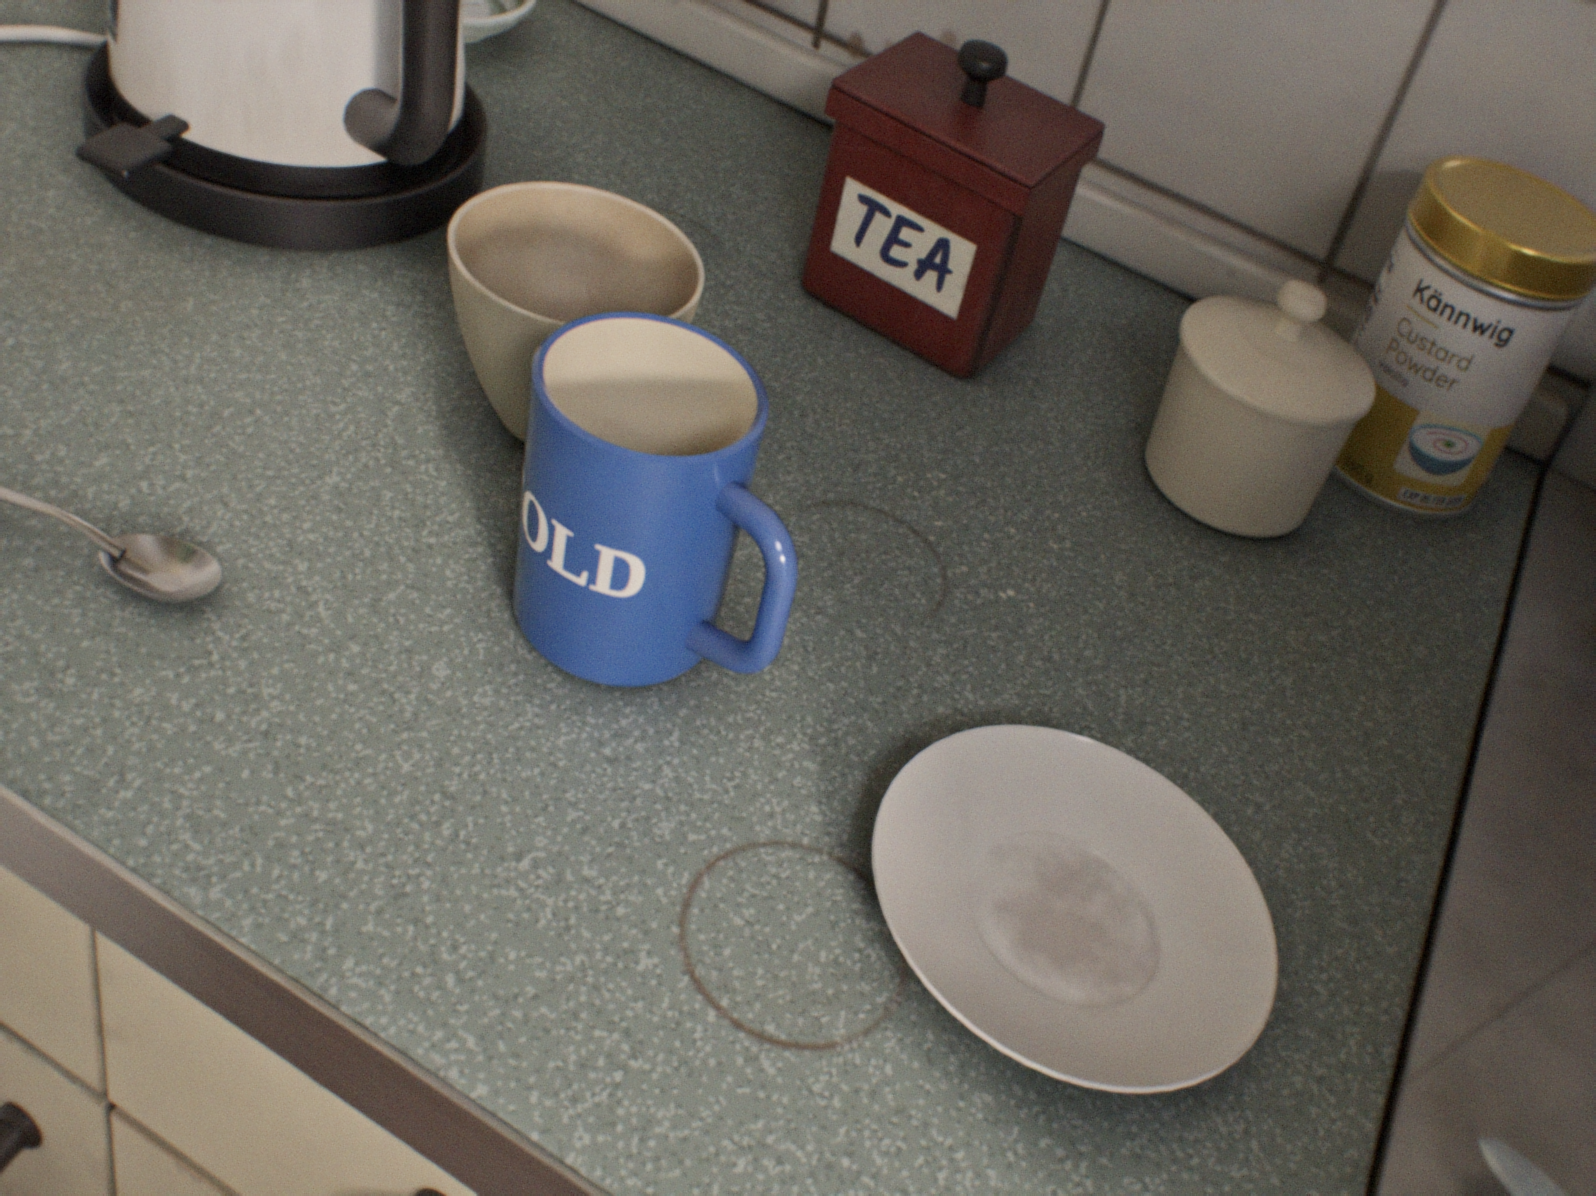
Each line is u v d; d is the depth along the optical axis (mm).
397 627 571
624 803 536
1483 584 742
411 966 475
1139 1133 490
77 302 662
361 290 712
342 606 572
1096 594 673
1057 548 690
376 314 702
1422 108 794
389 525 608
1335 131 818
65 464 593
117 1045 592
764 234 826
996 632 641
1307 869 586
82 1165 654
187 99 694
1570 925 596
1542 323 712
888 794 541
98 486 589
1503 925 588
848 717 588
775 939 510
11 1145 652
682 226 813
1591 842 631
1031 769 572
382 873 496
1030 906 537
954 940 513
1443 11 771
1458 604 726
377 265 728
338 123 705
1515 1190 493
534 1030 469
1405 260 732
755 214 839
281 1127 562
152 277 685
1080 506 716
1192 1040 502
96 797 493
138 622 547
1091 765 577
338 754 525
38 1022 613
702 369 574
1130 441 763
